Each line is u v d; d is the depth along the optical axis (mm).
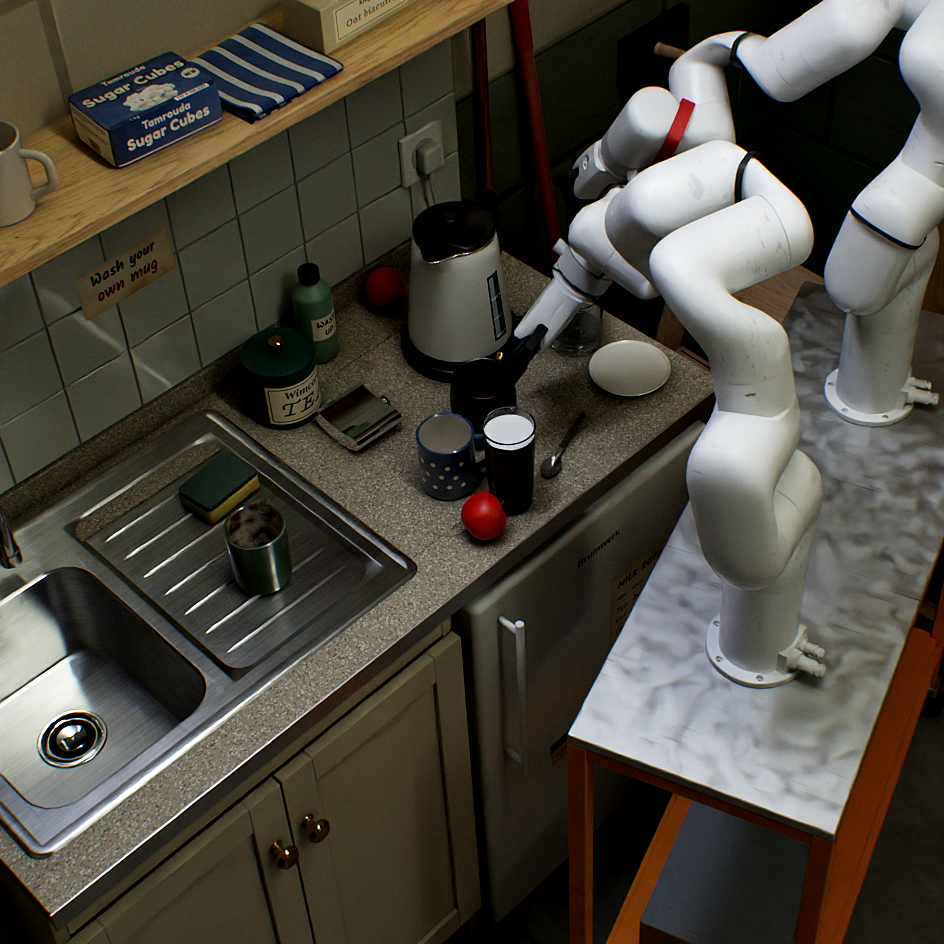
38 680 2237
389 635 2072
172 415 2372
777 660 1978
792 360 2403
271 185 2301
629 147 2179
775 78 2035
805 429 2300
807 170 3246
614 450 2290
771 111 3216
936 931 2737
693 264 1661
